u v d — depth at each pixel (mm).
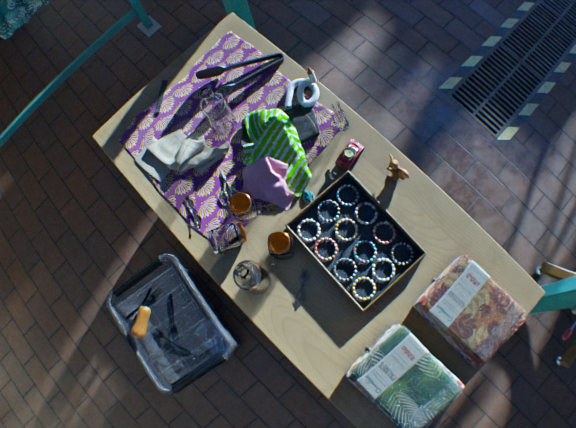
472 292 1214
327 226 1420
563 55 2340
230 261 1435
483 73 2385
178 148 1550
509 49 2384
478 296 1210
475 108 2332
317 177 1473
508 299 1197
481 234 1367
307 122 1512
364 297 1353
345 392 1295
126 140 1585
